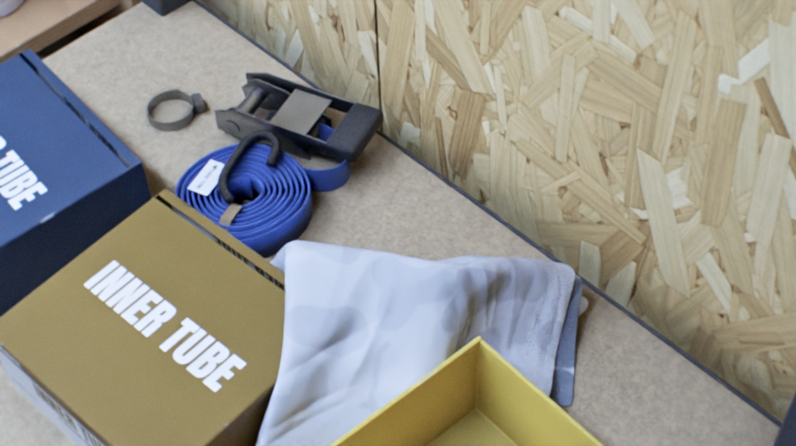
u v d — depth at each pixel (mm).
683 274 755
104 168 797
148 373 689
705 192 696
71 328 711
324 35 925
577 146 765
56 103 840
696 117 667
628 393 743
